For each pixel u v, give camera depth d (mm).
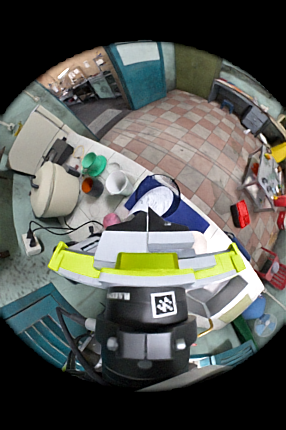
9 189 195
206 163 1072
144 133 1203
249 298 278
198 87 692
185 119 1086
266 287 492
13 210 199
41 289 146
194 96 994
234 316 288
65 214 410
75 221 464
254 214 936
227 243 343
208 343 179
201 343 190
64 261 65
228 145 981
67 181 338
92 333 102
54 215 344
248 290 293
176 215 378
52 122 305
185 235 76
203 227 360
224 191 1039
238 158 961
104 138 1316
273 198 471
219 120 962
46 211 282
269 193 519
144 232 80
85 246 298
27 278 124
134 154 1229
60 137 479
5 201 152
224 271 57
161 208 191
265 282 581
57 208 325
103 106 1363
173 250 77
